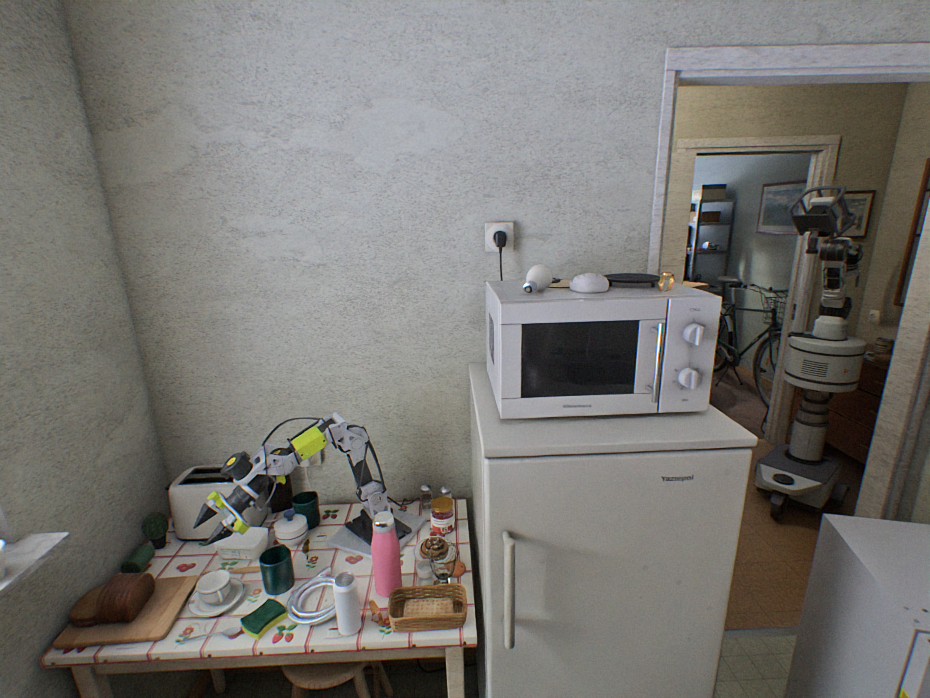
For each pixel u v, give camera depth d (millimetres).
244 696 1752
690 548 1023
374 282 1458
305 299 1464
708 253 5225
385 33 1275
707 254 5697
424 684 1781
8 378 1043
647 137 1373
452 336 1515
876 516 1784
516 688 1115
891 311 3043
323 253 1428
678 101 2862
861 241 3140
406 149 1357
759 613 2060
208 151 1338
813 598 1368
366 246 1427
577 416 1075
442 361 1537
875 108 2916
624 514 993
